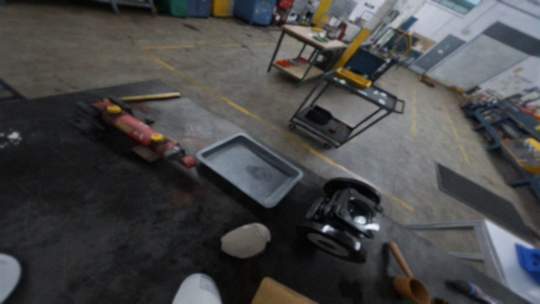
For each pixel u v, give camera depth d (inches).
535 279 25.55
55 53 66.74
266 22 200.75
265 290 11.69
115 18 101.64
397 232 20.37
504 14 279.45
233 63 111.84
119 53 79.88
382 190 74.06
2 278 9.15
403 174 87.80
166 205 14.44
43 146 14.47
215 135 21.49
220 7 162.14
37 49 65.14
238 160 19.84
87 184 13.64
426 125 153.02
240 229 14.16
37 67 59.49
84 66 67.03
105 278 10.63
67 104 17.82
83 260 10.84
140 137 14.90
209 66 98.93
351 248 11.70
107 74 68.11
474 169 121.19
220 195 16.51
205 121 22.59
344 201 14.04
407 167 93.74
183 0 127.28
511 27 280.89
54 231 11.29
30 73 56.93
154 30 107.42
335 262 15.73
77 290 9.97
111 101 16.75
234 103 82.35
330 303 13.49
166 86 24.84
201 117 22.85
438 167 104.64
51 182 12.99
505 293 19.44
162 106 21.93
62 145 15.00
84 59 69.67
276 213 17.10
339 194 15.91
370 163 84.98
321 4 294.78
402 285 15.19
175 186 15.73
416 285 15.77
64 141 15.27
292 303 8.59
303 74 115.56
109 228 12.28
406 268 16.20
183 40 111.07
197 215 14.68
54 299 9.51
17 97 46.89
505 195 109.12
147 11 124.38
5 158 13.08
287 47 179.62
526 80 316.31
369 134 105.73
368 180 75.63
